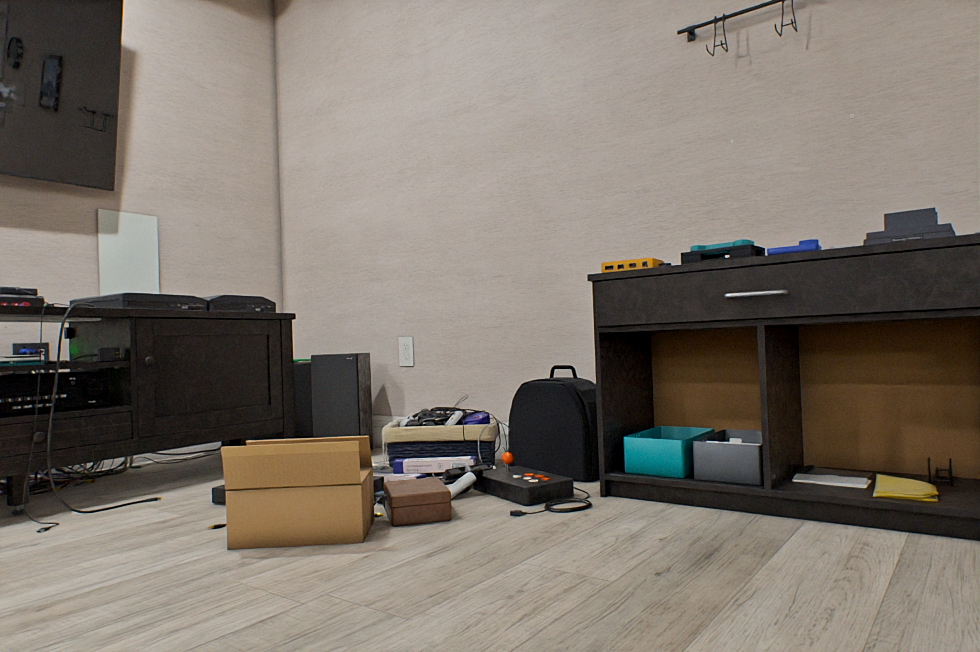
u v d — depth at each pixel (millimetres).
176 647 982
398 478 2045
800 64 1866
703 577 1191
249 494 1466
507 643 956
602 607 1073
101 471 2465
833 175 1818
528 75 2422
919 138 1697
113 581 1283
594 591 1143
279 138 3334
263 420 2475
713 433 1833
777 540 1390
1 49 2270
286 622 1059
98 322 2147
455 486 1873
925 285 1360
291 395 2572
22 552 1499
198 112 3006
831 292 1465
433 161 2707
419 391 2764
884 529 1440
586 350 2286
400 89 2818
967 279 1318
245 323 2409
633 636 964
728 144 1989
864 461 1752
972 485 1538
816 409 1821
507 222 2485
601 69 2243
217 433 2296
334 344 3090
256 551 1444
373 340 2930
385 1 2868
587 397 2064
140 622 1079
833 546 1338
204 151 3022
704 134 2033
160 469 2538
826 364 1805
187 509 1861
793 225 1881
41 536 1630
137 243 2759
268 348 2498
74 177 2496
